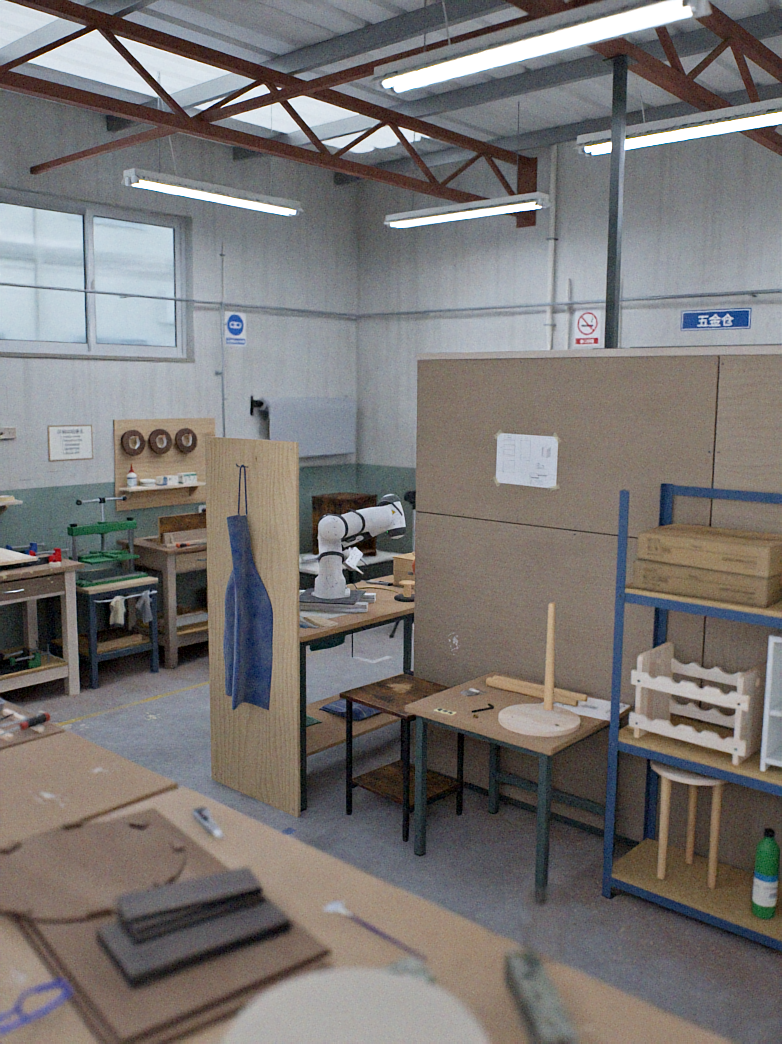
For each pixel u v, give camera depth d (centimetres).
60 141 581.7
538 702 366.9
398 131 563.5
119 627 614.0
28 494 588.6
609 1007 169.0
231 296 694.0
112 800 253.1
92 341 622.6
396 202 754.7
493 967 180.9
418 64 330.7
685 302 602.9
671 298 600.6
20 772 270.6
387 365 777.4
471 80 530.4
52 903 196.2
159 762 459.6
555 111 587.8
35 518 593.6
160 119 437.8
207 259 674.5
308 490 772.3
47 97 398.6
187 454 675.5
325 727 443.3
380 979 154.6
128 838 225.5
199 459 683.9
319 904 202.9
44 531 599.1
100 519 589.0
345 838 383.5
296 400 734.9
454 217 604.6
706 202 587.4
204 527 635.9
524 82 515.9
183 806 250.0
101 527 585.6
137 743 483.8
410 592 464.3
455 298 724.6
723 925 310.4
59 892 200.6
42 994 170.9
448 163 686.3
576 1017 166.2
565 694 371.3
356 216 784.1
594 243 641.8
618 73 346.7
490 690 381.2
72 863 213.1
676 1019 165.7
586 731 337.4
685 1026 163.8
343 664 627.4
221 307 678.4
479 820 400.7
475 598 412.1
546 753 320.6
